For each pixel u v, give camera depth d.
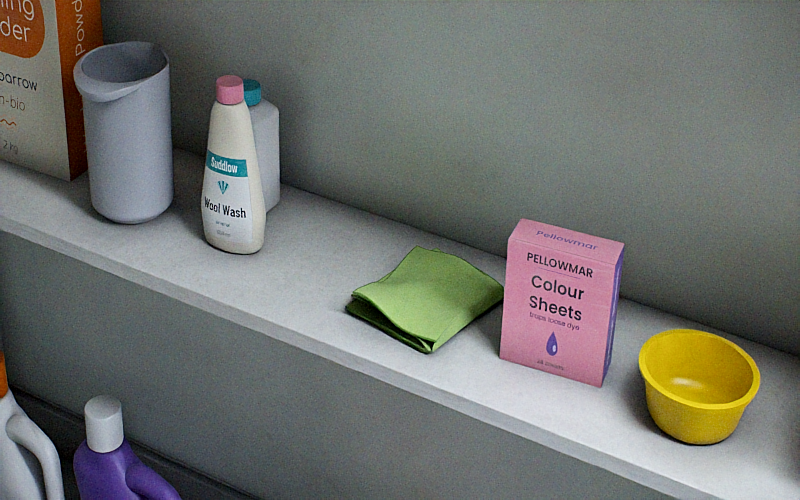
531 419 1.209
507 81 1.366
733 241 1.302
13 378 2.001
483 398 1.233
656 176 1.318
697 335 1.241
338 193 1.538
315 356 1.656
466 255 1.448
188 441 1.845
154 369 1.824
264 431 1.756
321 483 1.737
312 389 1.680
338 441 1.691
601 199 1.360
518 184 1.406
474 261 1.438
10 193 1.528
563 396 1.240
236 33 1.527
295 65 1.500
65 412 1.957
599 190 1.358
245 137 1.379
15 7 1.490
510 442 1.545
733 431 1.205
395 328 1.311
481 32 1.360
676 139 1.292
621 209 1.353
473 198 1.442
